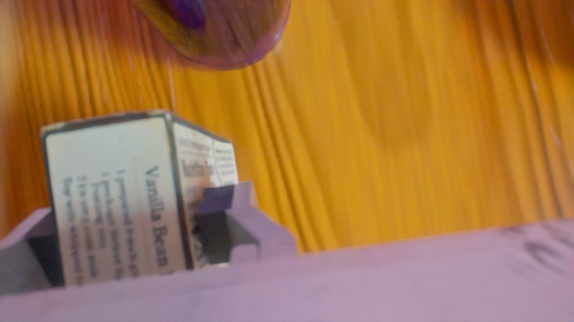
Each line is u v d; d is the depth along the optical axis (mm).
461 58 172
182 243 82
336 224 169
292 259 55
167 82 175
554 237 52
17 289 85
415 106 171
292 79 173
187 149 94
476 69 171
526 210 167
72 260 81
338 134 171
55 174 82
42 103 175
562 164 168
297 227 169
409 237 168
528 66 171
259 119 172
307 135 171
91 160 83
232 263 66
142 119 84
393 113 171
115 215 82
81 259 81
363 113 171
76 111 175
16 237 86
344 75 173
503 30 172
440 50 172
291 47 174
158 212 82
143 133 83
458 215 168
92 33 177
